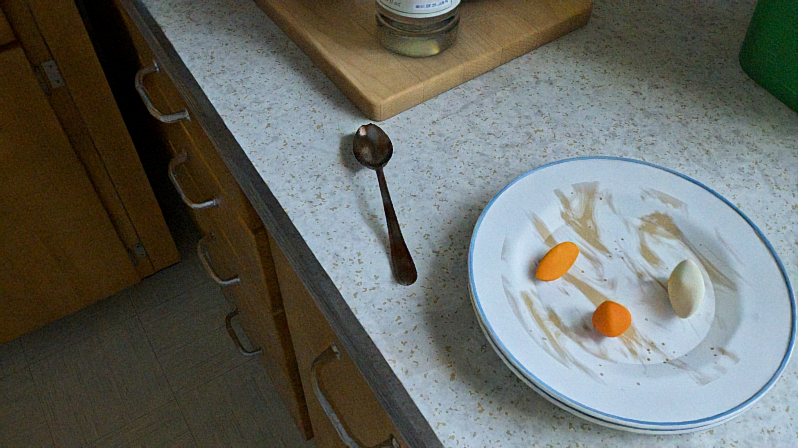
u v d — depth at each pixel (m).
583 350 0.413
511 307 0.422
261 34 0.627
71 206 1.177
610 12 0.658
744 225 0.462
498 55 0.591
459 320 0.444
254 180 0.515
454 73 0.570
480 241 0.450
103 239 1.268
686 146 0.547
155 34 0.624
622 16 0.655
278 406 1.365
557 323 0.426
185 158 0.910
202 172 0.856
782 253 0.482
